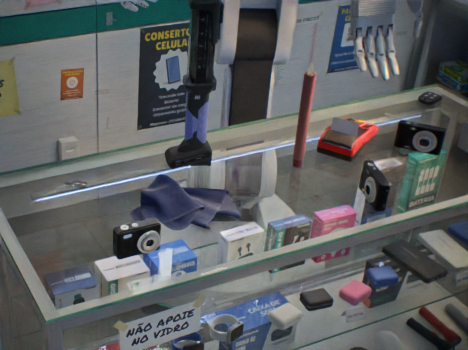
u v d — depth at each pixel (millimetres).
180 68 2968
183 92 3031
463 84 3326
